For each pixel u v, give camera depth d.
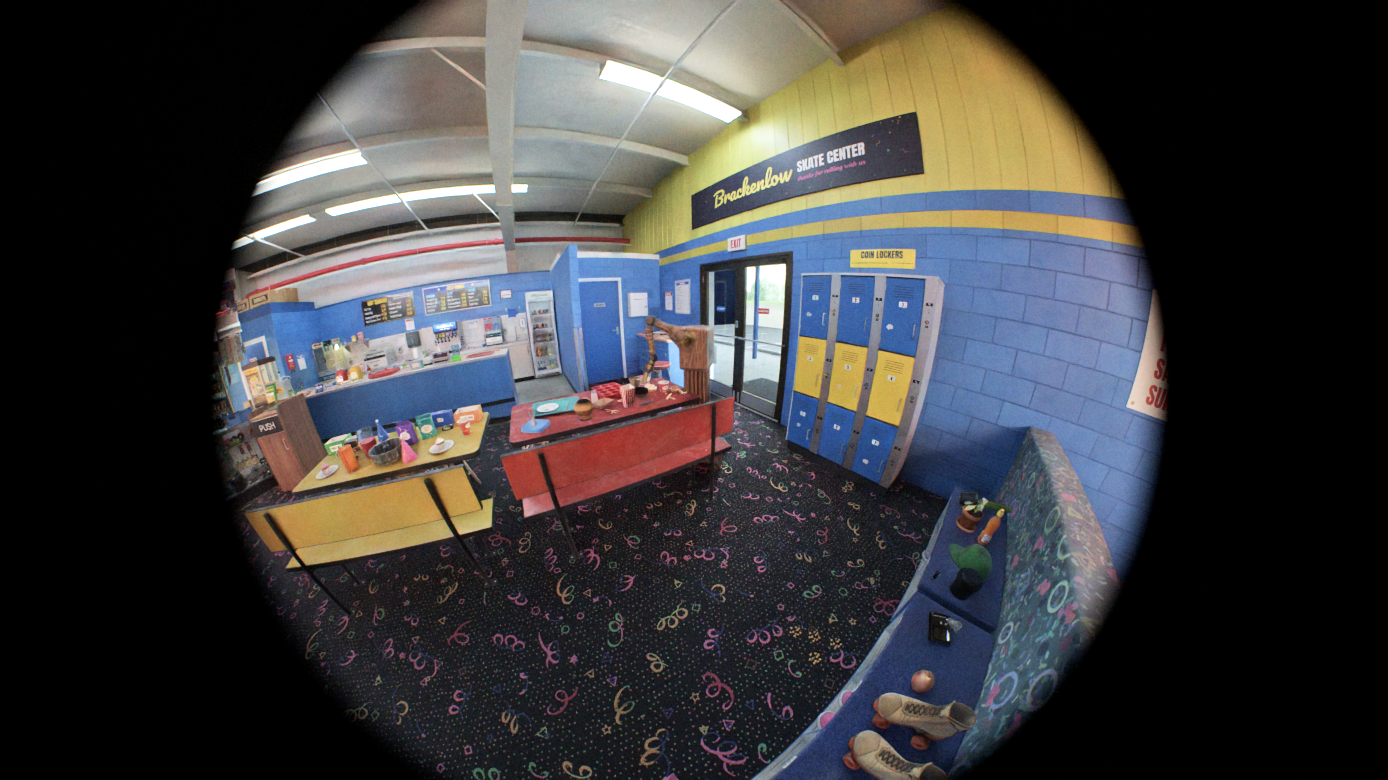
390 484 0.781
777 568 1.395
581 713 0.614
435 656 0.642
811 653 0.869
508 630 0.917
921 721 0.250
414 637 0.679
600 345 4.943
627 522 1.801
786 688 0.728
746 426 3.288
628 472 1.690
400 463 1.095
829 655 0.839
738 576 1.365
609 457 1.444
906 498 1.806
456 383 2.822
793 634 0.982
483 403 3.090
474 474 1.982
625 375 5.399
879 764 0.194
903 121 1.221
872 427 1.883
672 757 0.476
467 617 0.912
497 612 0.997
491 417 3.206
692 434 1.749
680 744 0.529
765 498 2.031
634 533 1.702
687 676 0.822
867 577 1.219
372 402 2.148
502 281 4.914
